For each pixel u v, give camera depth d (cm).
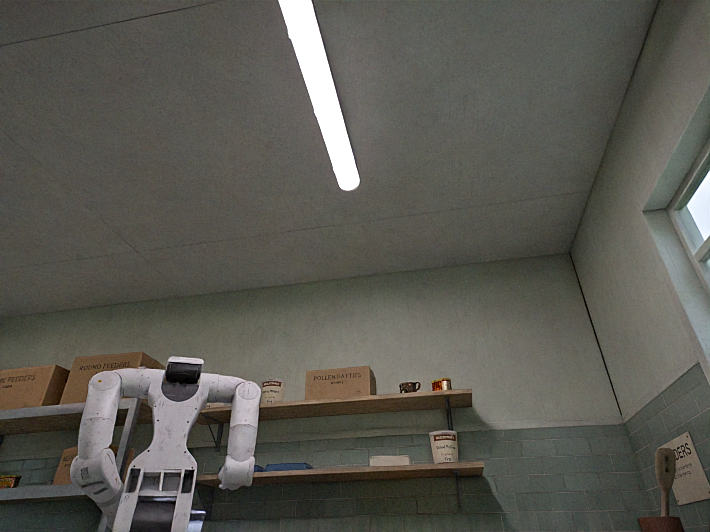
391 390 253.8
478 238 260.8
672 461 162.5
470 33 158.5
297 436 250.4
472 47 162.8
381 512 224.1
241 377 275.8
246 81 173.1
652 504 203.4
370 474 217.7
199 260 276.5
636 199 182.4
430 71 170.5
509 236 259.6
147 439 267.8
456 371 252.1
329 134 183.2
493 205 236.3
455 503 219.9
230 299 306.5
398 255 274.6
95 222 244.3
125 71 169.4
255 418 160.1
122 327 312.3
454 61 167.3
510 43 161.9
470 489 221.6
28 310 328.3
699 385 153.6
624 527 203.2
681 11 140.9
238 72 169.9
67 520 252.9
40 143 198.2
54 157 205.0
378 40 160.1
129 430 224.2
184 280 296.2
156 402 156.9
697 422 157.9
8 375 266.4
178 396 161.0
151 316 312.2
